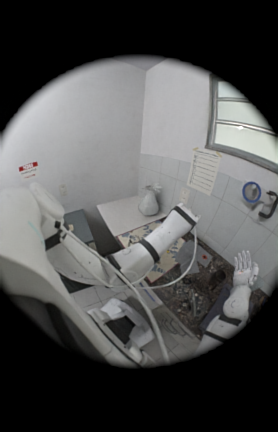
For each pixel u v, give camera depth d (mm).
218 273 436
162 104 620
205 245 700
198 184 667
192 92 376
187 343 336
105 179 1054
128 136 929
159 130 782
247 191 374
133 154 1077
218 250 622
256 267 176
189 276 498
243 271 231
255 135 251
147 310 105
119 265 247
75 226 813
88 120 639
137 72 482
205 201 656
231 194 479
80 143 724
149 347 493
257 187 294
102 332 81
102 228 1349
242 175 388
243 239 444
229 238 536
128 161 1091
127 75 479
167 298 398
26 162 501
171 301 383
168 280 487
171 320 425
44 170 644
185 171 728
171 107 575
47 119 432
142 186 1265
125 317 481
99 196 1111
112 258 268
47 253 130
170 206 971
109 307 668
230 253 534
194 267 542
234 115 293
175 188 863
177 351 414
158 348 476
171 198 934
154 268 554
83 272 174
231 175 448
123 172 1130
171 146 753
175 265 569
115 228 843
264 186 287
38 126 418
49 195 163
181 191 807
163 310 513
